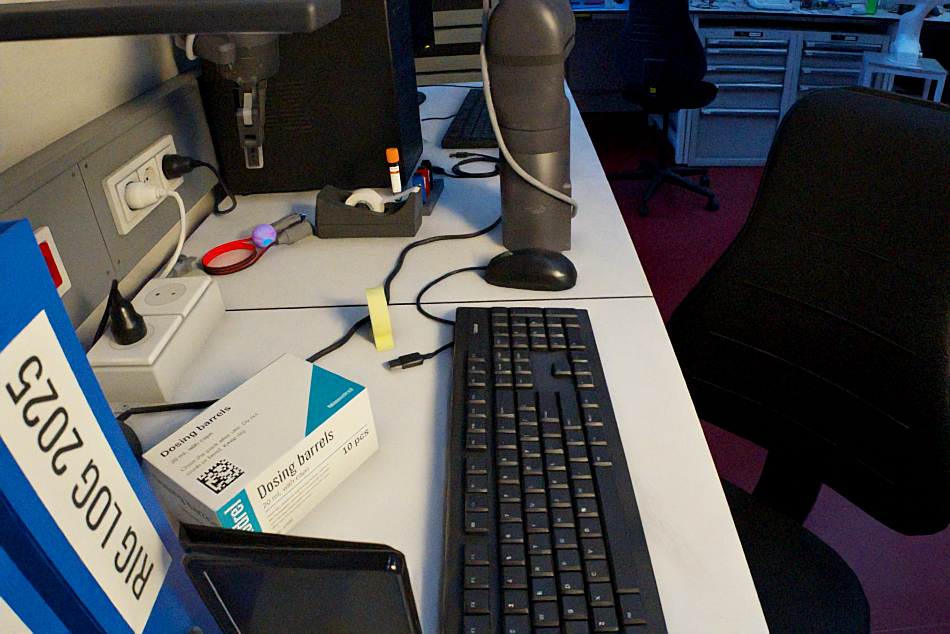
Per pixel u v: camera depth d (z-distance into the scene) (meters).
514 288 0.779
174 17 0.292
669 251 2.749
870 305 0.649
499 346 0.640
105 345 0.628
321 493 0.510
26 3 0.326
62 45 0.748
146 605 0.295
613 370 0.636
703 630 0.395
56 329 0.244
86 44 0.799
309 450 0.484
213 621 0.366
